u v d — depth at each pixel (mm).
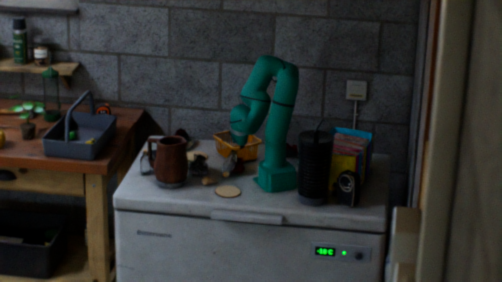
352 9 4335
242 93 3876
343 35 4382
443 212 1590
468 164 1367
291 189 3973
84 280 4481
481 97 1265
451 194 1577
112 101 4646
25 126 4246
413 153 3713
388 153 4549
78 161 4084
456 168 1572
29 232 4725
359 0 4317
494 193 1041
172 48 4512
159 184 3958
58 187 4192
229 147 4146
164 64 4544
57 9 4487
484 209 1125
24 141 4254
